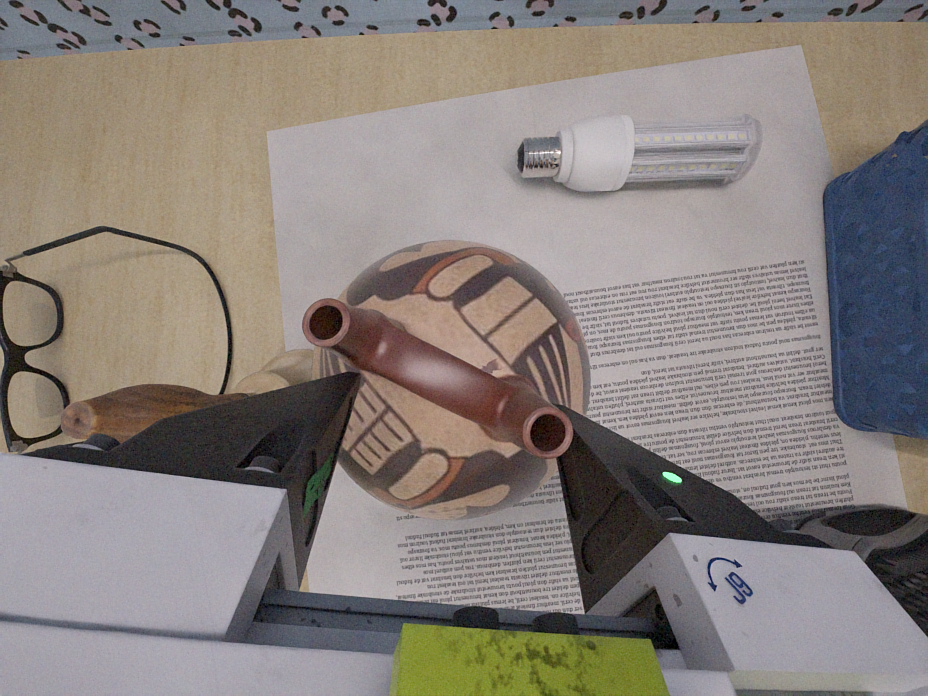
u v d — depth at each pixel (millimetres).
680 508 78
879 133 268
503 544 262
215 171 297
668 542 66
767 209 269
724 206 271
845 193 249
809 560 67
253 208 293
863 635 57
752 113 275
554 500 262
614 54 285
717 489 89
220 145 299
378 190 287
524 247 277
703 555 63
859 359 251
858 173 242
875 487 250
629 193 276
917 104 268
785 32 278
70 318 295
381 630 58
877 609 61
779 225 267
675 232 271
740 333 263
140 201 299
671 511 75
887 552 185
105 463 57
